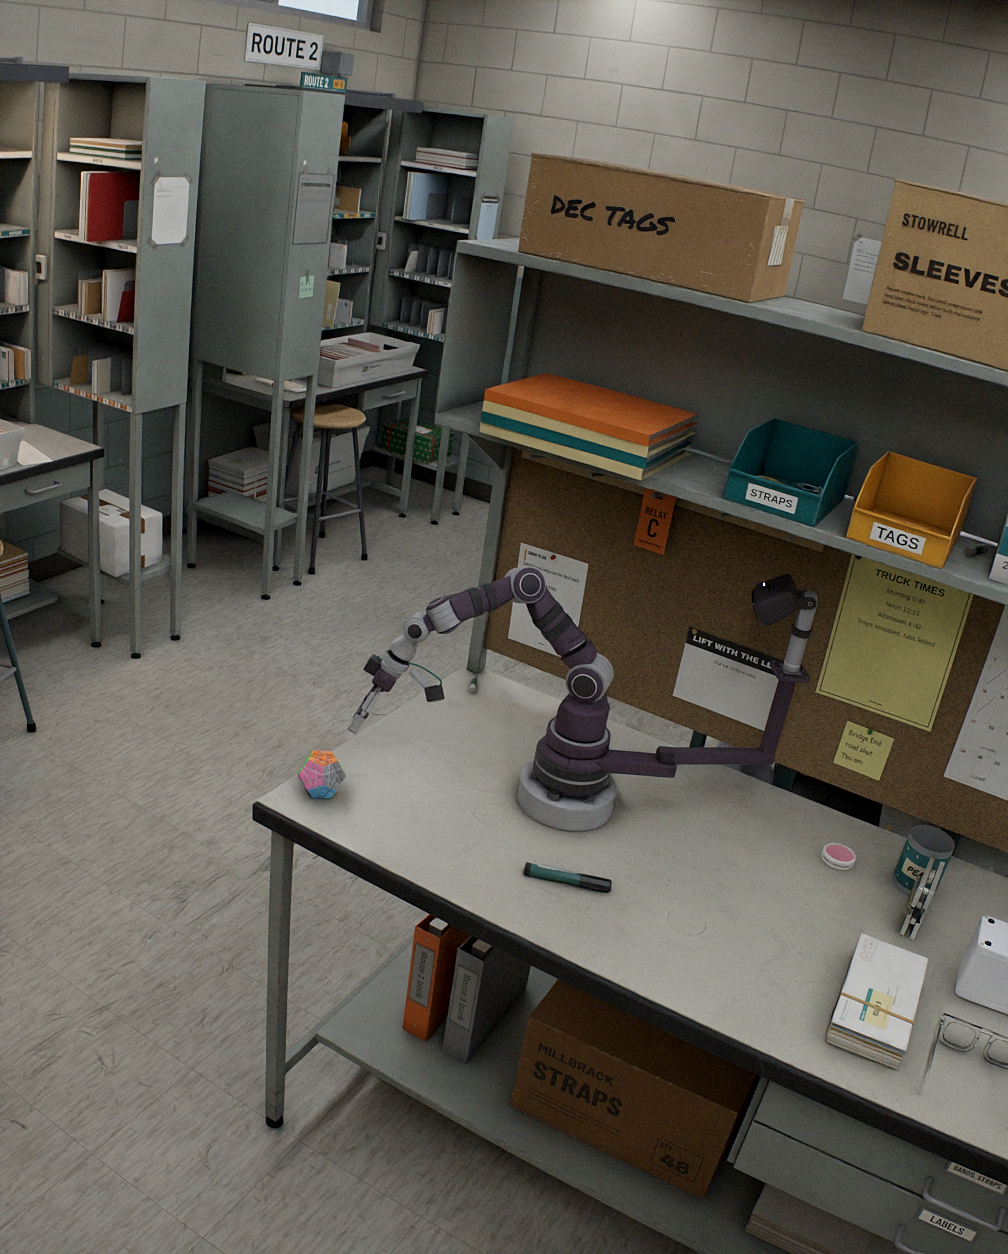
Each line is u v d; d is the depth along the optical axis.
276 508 4.507
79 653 3.795
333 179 3.860
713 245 1.558
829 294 4.598
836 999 1.543
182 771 3.258
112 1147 2.038
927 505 1.706
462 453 5.449
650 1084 1.880
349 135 4.912
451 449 5.465
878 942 1.604
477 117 4.604
